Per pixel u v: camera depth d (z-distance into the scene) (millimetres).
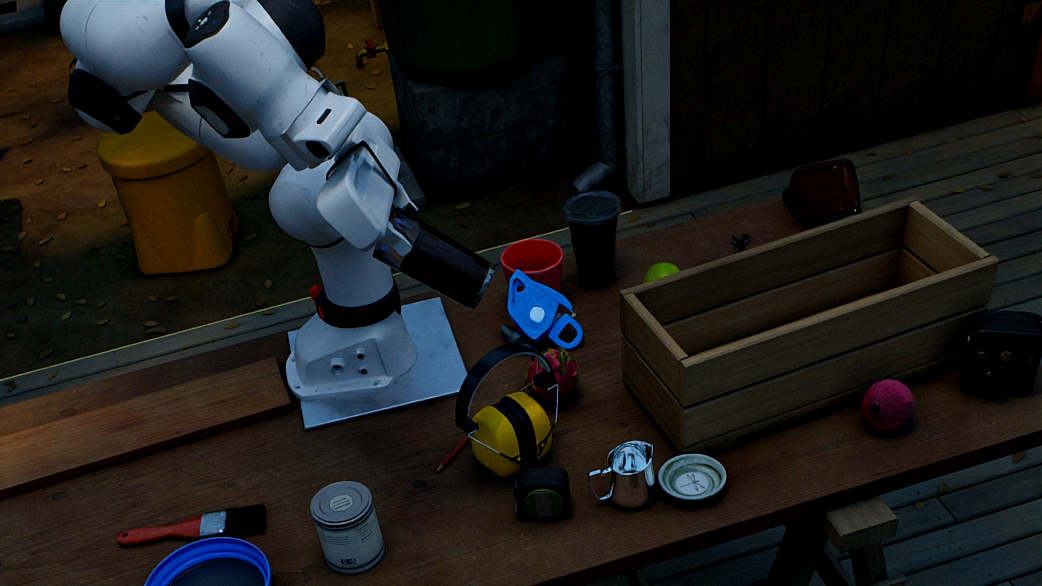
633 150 3545
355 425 1843
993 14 3567
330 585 1607
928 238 1749
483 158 3768
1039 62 3710
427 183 3820
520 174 3846
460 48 3446
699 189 3690
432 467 1752
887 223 1777
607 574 1594
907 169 3644
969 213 3432
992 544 2544
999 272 3216
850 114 3663
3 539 1754
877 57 3552
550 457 1736
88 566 1691
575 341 1902
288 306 3519
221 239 3682
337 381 1892
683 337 1782
